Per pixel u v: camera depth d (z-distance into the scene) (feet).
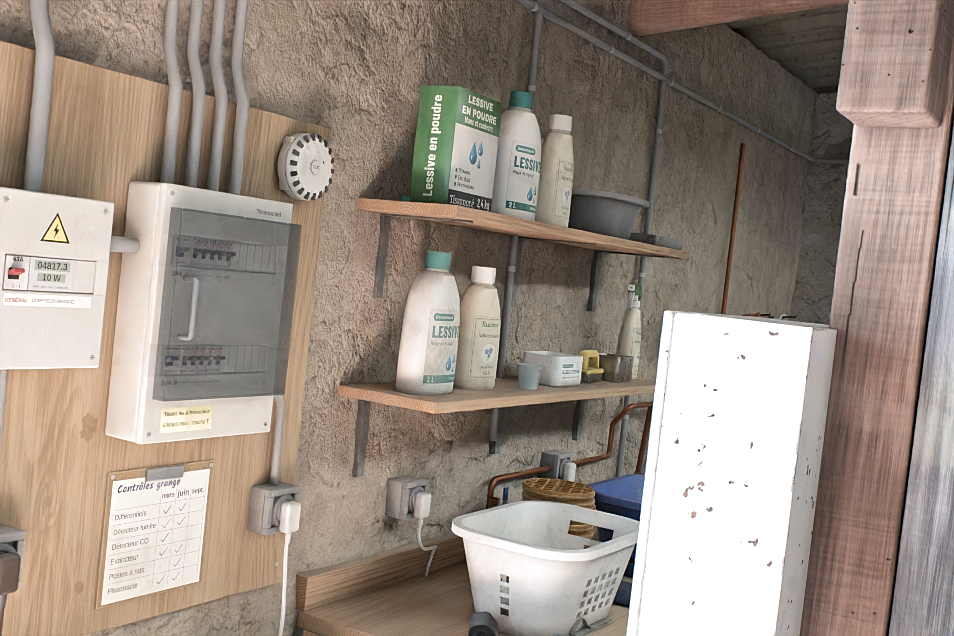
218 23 5.942
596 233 8.553
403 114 7.603
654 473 3.571
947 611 3.399
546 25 9.159
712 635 3.453
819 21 12.922
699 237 12.712
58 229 4.913
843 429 3.562
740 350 3.427
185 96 5.813
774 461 3.362
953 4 3.324
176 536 6.106
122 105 5.474
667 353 3.555
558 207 8.470
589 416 10.790
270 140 6.396
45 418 5.301
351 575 7.562
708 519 3.469
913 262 3.460
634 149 10.878
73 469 5.475
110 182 5.466
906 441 3.461
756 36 13.391
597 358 9.645
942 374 3.422
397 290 7.789
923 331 3.449
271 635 7.049
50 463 5.355
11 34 5.021
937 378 3.429
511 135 7.911
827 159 15.958
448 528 8.722
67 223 4.951
